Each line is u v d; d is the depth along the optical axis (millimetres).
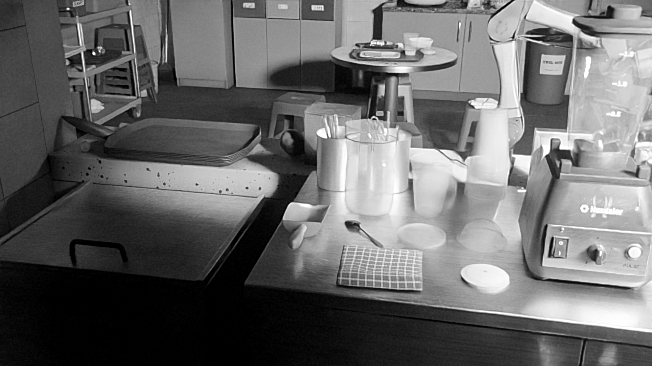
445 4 5732
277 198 1721
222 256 1385
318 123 1698
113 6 4752
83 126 1860
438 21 5519
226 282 1427
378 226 1353
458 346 1103
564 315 1053
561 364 1078
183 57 6064
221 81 6128
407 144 1489
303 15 5810
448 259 1223
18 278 1366
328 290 1115
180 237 1461
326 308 1126
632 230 1083
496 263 1211
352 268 1159
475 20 5460
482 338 1088
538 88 5665
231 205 1654
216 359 1403
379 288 1123
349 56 3750
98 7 4552
